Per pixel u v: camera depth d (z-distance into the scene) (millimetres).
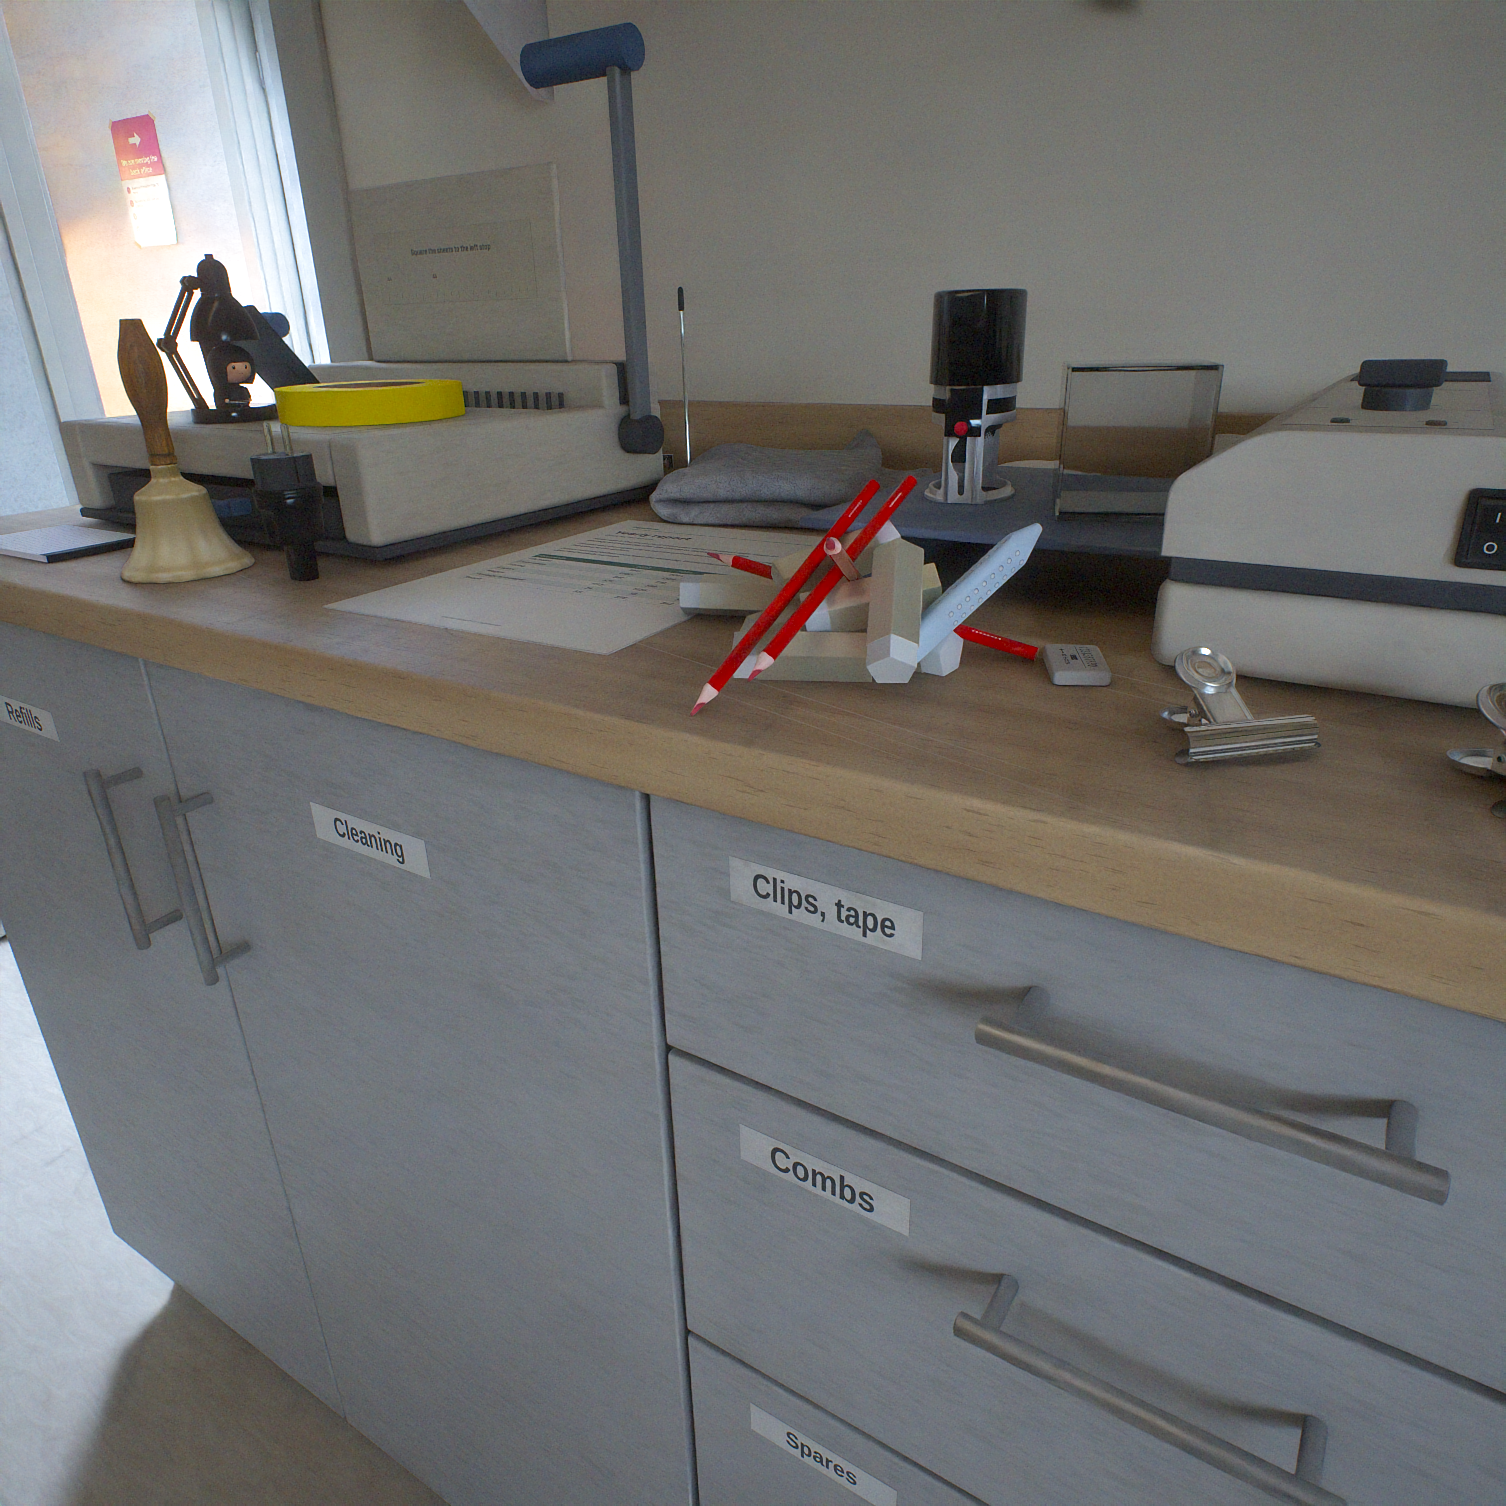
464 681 472
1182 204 812
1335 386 594
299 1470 1011
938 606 446
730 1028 479
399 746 545
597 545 745
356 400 735
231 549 702
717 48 970
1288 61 746
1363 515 385
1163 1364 409
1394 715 404
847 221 959
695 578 553
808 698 439
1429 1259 334
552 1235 633
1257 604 416
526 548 746
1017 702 428
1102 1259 407
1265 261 795
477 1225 681
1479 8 684
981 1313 454
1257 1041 341
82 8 3720
